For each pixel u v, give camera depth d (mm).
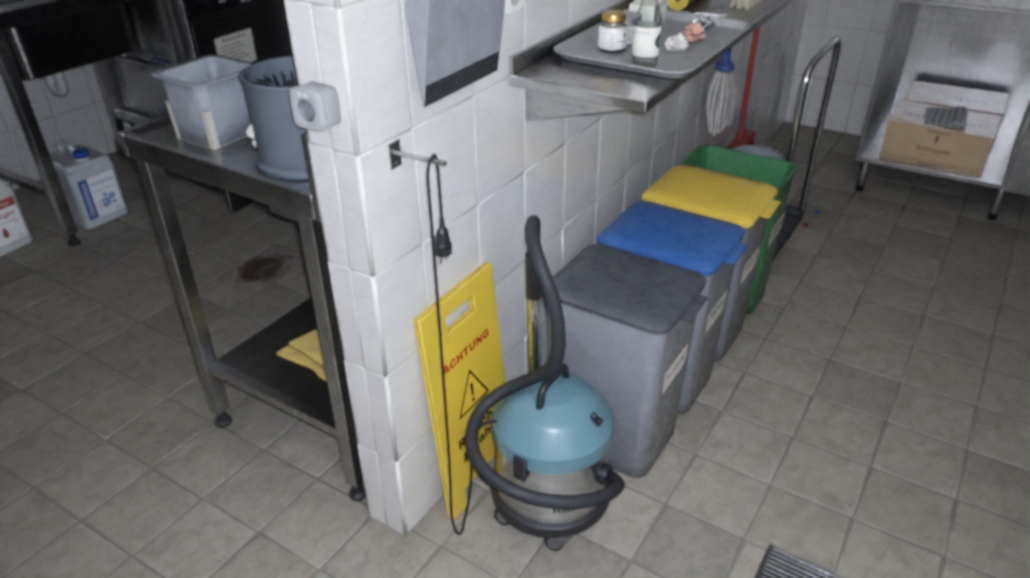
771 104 3817
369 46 1339
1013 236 3138
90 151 3255
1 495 2082
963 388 2388
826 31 3846
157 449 2211
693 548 1911
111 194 3282
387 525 1977
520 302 2116
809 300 2782
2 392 2422
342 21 1270
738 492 2057
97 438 2250
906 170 3648
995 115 3291
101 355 2568
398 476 1835
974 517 1987
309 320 2371
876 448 2187
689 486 2074
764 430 2245
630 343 1857
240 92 1754
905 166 3296
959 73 3614
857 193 3465
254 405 2356
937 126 3205
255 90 1532
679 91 2684
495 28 1523
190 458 2179
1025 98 3526
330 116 1344
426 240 1652
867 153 3406
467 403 1917
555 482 1749
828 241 3121
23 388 2438
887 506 2016
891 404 2335
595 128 2199
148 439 2244
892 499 2035
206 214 3368
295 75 1691
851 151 3835
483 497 2052
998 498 2039
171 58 3308
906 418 2282
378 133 1422
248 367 2188
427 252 1667
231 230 3248
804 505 2019
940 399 2349
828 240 3128
